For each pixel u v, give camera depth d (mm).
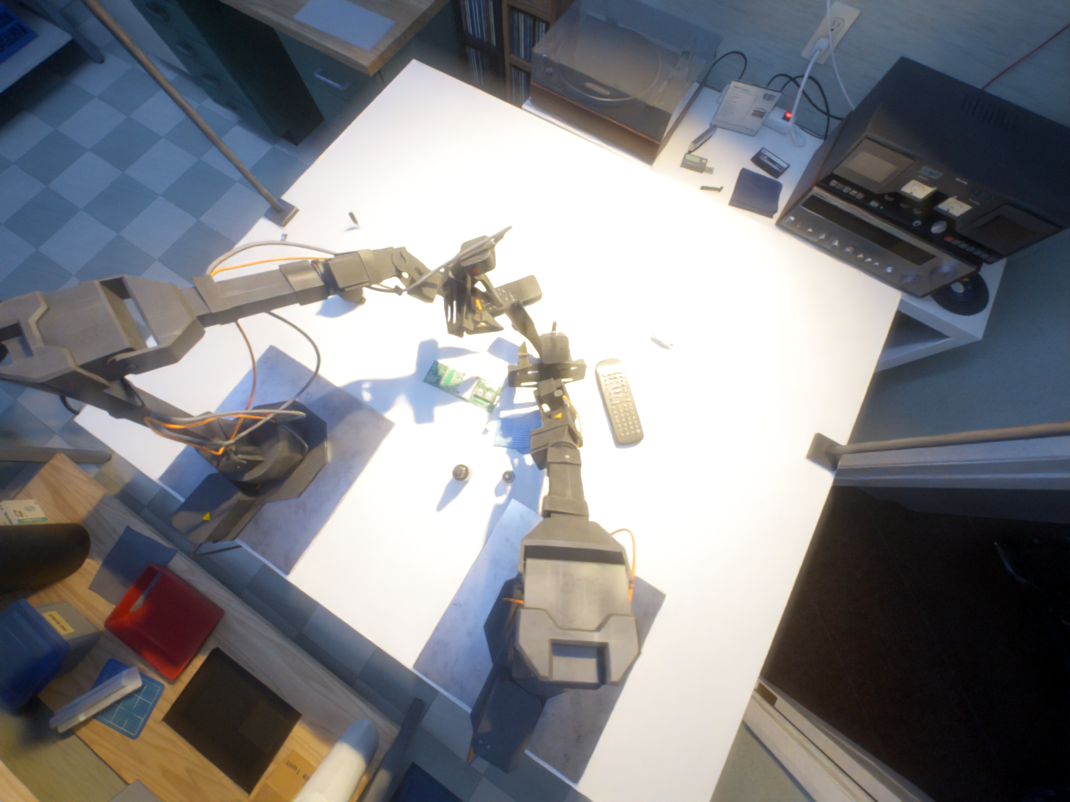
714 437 715
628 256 817
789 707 1029
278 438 614
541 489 687
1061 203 650
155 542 1251
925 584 1428
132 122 1980
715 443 712
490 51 1202
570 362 617
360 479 688
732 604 640
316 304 779
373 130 901
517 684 554
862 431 1201
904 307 916
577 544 319
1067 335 801
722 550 663
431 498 681
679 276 805
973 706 1324
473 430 714
